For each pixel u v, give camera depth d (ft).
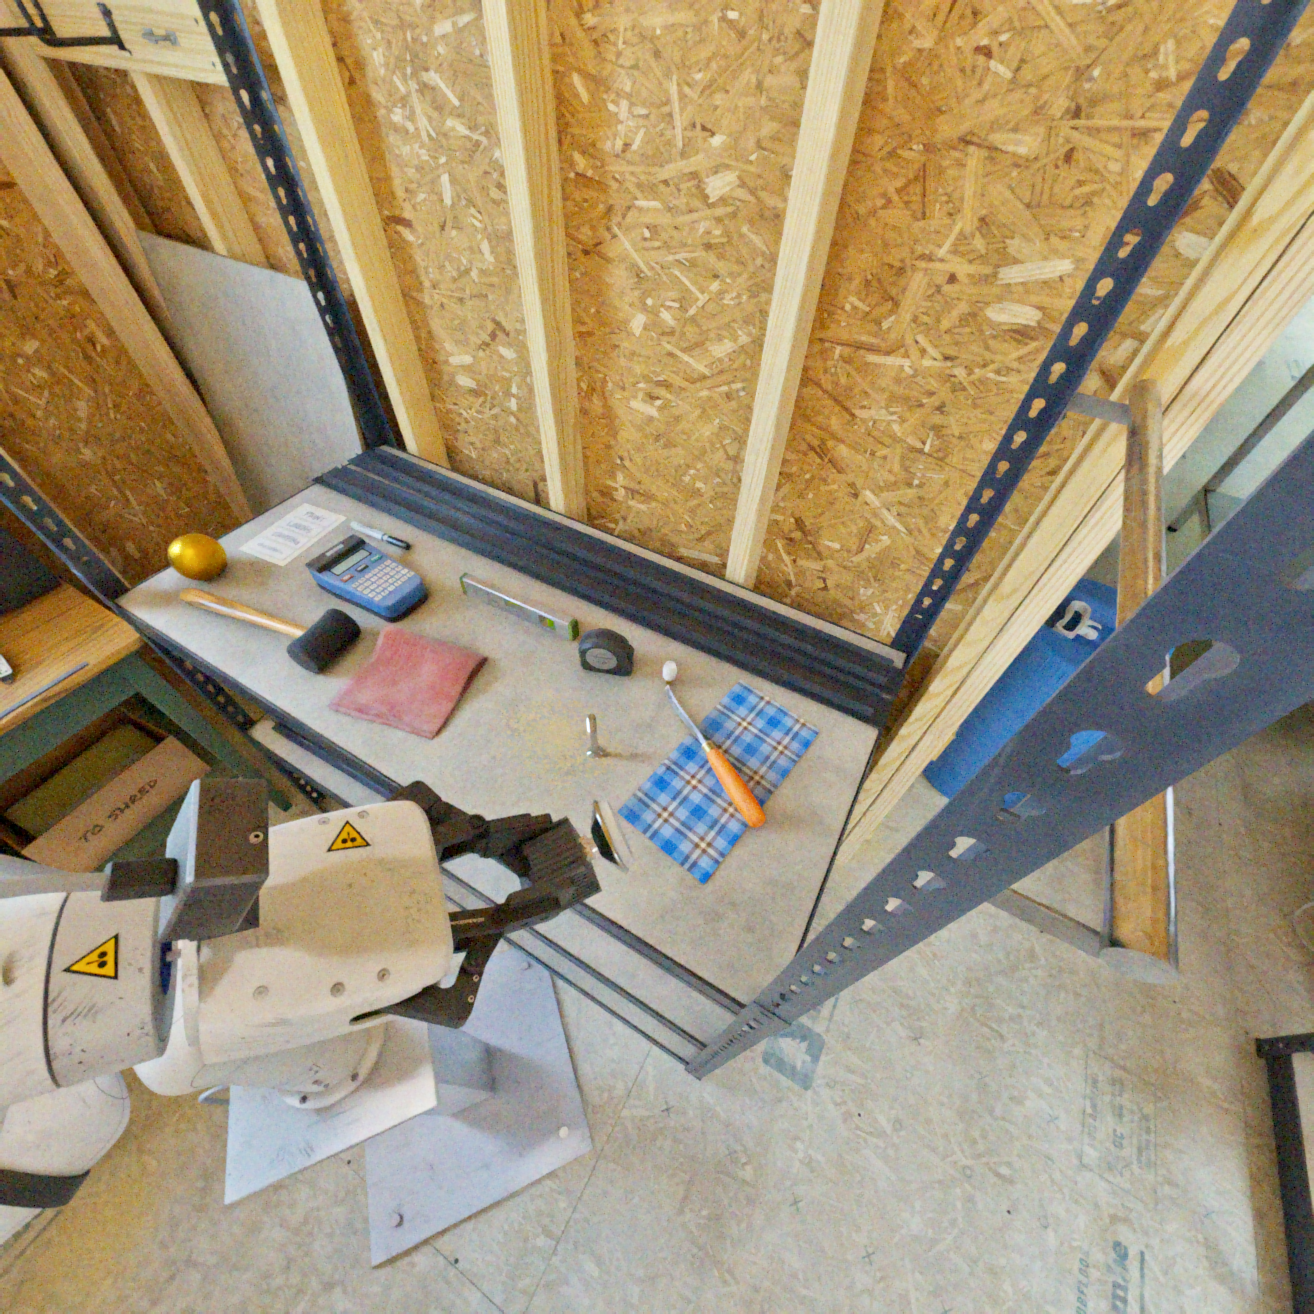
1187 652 7.081
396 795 1.084
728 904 2.203
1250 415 11.281
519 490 4.305
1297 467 0.325
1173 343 1.793
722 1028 3.097
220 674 2.842
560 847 1.127
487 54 2.449
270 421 4.553
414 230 3.230
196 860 0.612
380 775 2.501
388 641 2.878
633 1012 4.192
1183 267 1.848
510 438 3.975
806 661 2.944
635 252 2.693
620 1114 4.016
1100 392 2.169
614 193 2.566
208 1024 0.724
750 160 2.234
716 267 2.558
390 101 2.801
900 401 2.545
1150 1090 4.211
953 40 1.772
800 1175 3.843
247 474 5.200
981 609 2.755
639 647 3.032
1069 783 0.563
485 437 4.099
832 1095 4.127
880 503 2.916
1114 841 0.843
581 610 3.193
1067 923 0.815
